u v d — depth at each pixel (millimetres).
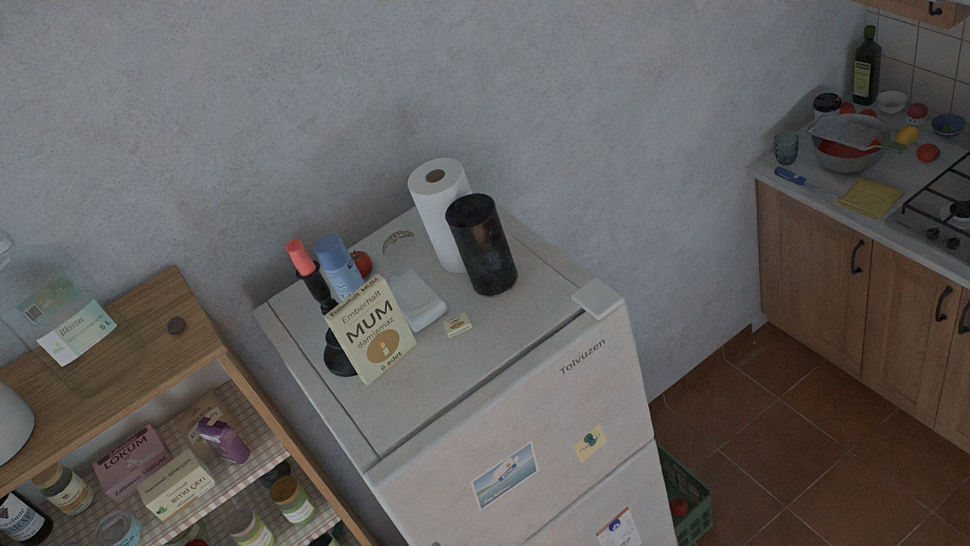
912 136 2702
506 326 1634
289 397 2195
